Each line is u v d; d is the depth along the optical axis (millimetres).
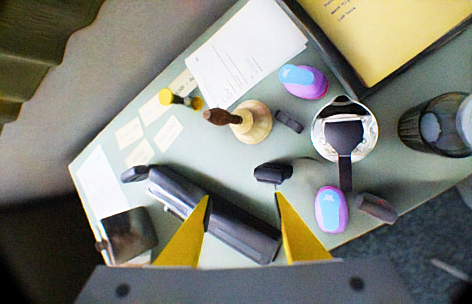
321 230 397
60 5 241
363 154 302
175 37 505
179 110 518
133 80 555
